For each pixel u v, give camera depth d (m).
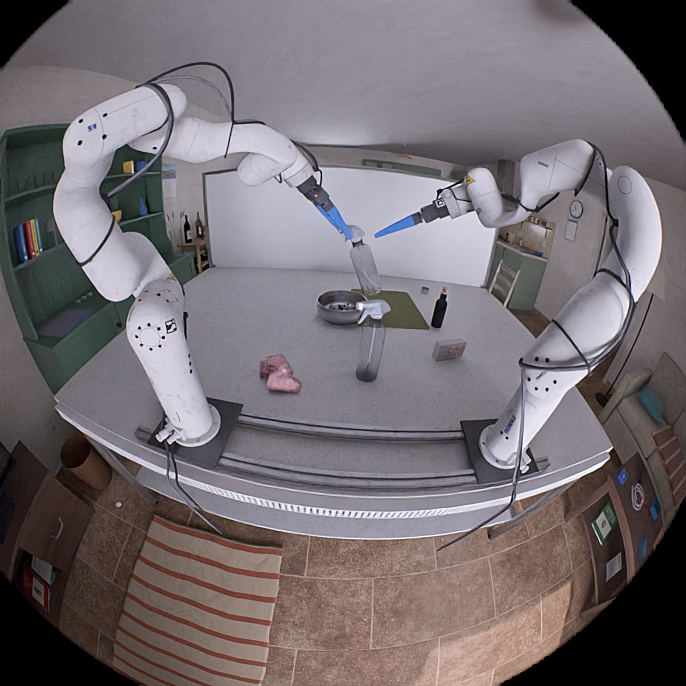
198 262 2.384
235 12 0.541
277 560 0.779
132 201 1.506
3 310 0.542
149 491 0.979
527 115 1.262
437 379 0.704
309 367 0.752
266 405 0.612
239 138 0.347
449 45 0.739
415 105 2.014
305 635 0.434
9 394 0.546
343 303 1.102
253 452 0.488
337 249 1.476
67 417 0.461
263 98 2.068
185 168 2.160
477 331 0.957
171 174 1.953
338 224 0.629
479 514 0.750
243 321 0.980
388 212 1.331
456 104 1.686
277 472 0.422
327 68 1.387
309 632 0.450
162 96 0.199
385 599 0.592
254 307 1.089
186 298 1.164
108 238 0.257
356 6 0.543
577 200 1.915
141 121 0.200
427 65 1.091
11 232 0.514
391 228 0.628
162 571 0.593
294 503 0.393
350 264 1.512
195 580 0.607
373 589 0.648
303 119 3.014
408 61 1.100
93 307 0.999
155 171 1.553
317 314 1.047
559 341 0.233
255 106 2.314
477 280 1.440
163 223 1.779
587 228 1.843
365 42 0.932
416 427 0.519
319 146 5.323
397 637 0.388
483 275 1.417
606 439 0.363
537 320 2.930
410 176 1.210
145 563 0.595
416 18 0.558
